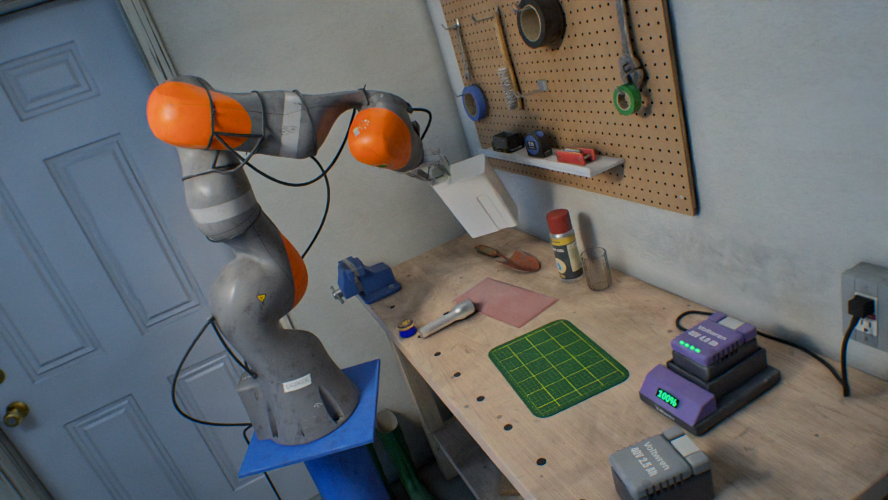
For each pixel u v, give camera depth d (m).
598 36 1.198
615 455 0.867
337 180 1.957
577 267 1.547
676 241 1.283
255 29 1.744
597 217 1.535
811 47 0.826
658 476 0.809
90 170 1.757
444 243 2.114
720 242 1.160
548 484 0.963
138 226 1.849
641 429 1.011
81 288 1.825
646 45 1.087
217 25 1.701
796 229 0.981
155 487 2.077
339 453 1.400
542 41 1.282
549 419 1.106
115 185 1.795
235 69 1.750
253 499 2.242
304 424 1.316
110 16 1.680
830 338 1.009
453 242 2.096
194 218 1.170
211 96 1.043
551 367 1.247
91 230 1.801
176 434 2.060
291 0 1.764
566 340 1.321
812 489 0.805
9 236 1.713
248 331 1.223
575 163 1.358
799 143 0.909
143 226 1.855
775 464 0.862
